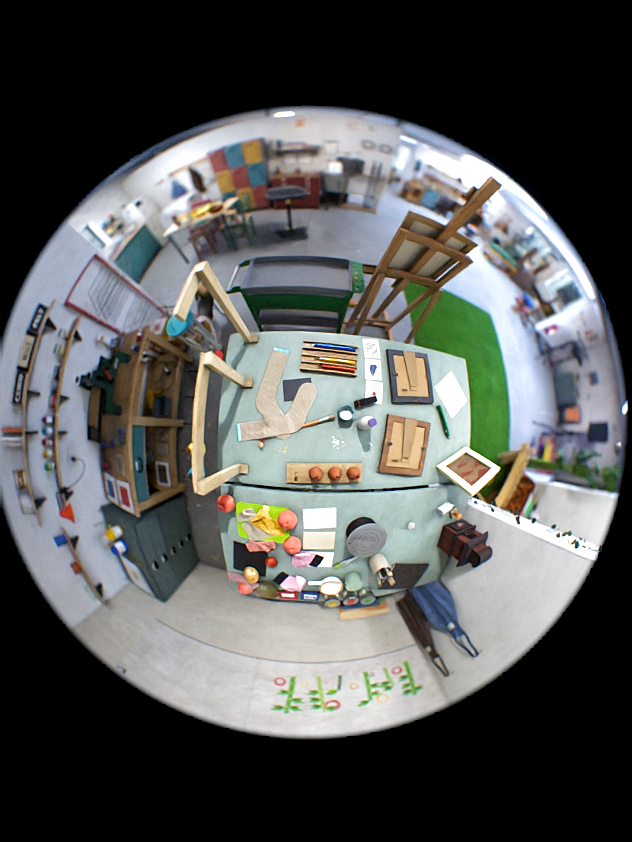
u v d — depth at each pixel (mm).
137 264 1392
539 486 840
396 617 883
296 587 654
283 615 1024
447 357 812
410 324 1666
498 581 295
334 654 570
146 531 885
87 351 618
